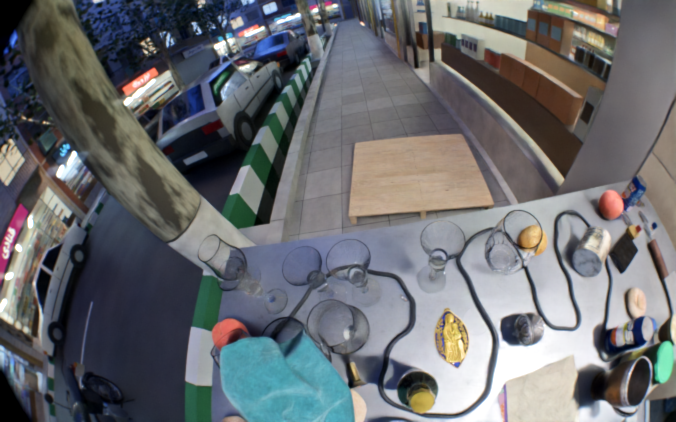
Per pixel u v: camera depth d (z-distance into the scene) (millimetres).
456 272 412
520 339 271
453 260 429
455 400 264
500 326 324
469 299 372
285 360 239
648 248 253
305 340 265
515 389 239
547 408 188
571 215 409
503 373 268
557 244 373
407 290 404
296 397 235
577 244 362
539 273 359
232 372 216
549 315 301
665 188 243
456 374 294
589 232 315
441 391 281
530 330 257
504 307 343
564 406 173
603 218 369
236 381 206
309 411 227
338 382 283
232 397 192
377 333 372
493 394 250
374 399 295
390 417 268
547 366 241
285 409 210
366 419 272
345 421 255
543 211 440
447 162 1935
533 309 321
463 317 355
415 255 455
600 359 193
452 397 269
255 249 545
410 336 356
